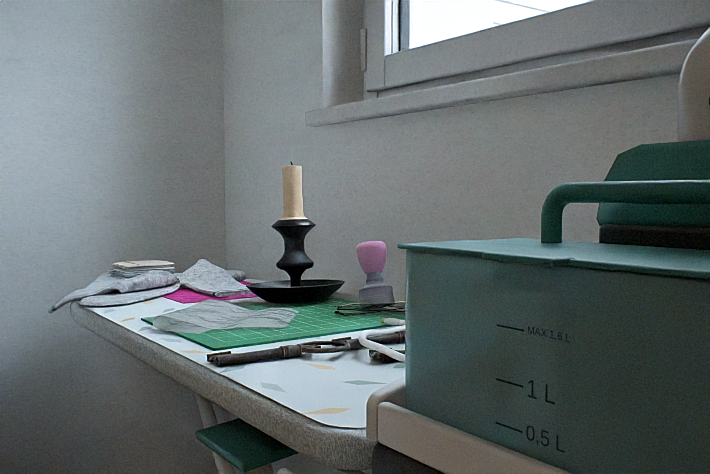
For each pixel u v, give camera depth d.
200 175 1.711
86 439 1.586
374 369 0.640
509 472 0.337
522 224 0.972
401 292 1.194
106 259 1.591
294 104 1.461
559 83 0.883
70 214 1.541
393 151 1.198
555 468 0.321
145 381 1.658
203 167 1.714
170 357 0.709
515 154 0.978
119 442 1.630
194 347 0.732
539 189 0.945
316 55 1.385
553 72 0.889
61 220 1.531
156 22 1.629
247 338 0.763
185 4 1.667
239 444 0.623
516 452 0.340
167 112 1.655
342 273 1.338
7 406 1.488
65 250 1.539
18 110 1.471
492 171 1.014
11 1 1.453
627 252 0.355
